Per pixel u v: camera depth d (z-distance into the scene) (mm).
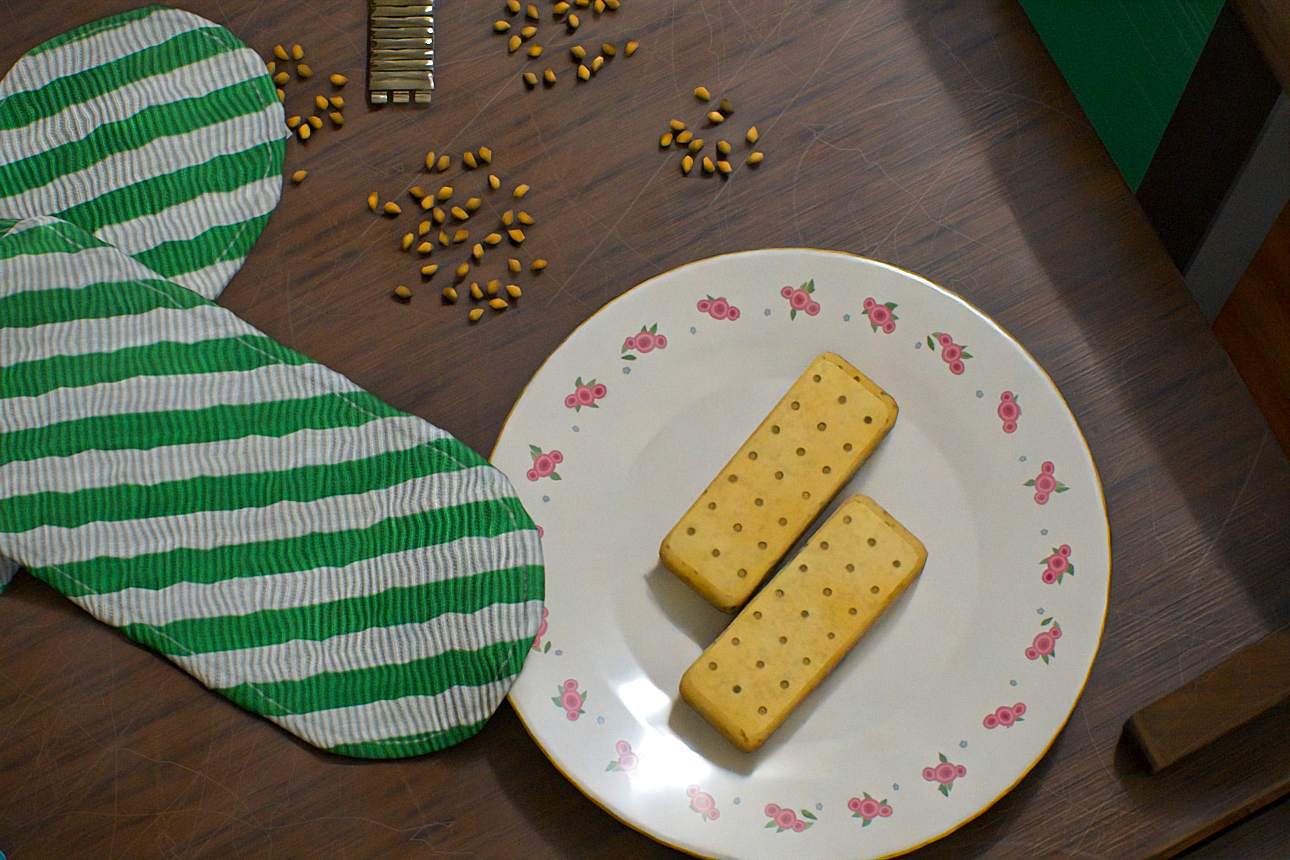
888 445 795
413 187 819
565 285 813
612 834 776
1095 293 812
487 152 820
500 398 806
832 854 760
